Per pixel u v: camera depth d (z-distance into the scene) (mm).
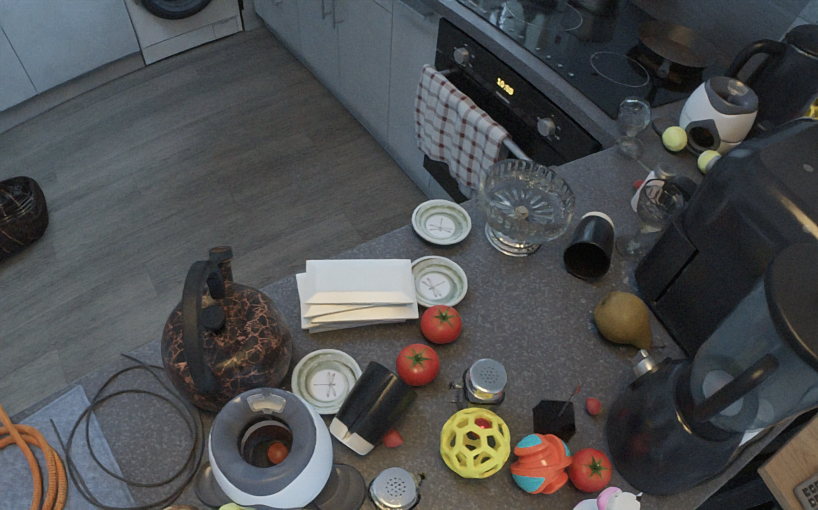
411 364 701
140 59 2515
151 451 706
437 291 790
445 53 1302
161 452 705
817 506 782
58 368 1790
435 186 1841
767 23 990
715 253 599
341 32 1833
